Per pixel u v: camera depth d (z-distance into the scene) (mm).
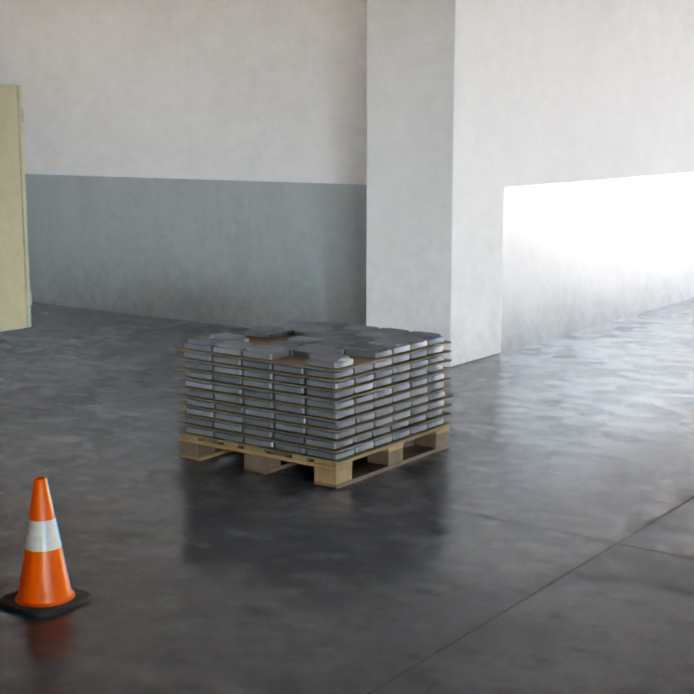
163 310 12569
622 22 11875
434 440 7385
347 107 10946
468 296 10097
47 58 13047
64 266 13327
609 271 12191
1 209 5099
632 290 12664
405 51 9826
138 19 12232
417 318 10099
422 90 9784
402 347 7036
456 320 9988
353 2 10762
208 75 11813
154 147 12339
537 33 10605
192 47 11881
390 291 10215
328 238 11257
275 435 6866
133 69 12361
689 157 13496
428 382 7284
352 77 10873
